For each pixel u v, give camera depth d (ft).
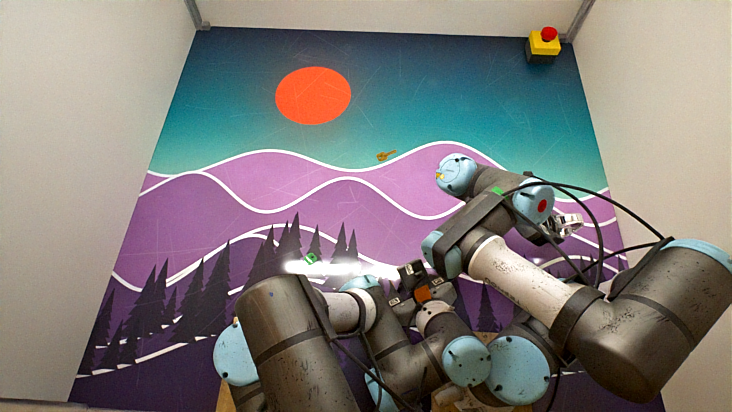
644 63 2.776
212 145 3.344
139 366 2.570
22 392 2.152
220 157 3.289
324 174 3.206
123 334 2.661
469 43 3.854
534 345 1.924
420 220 3.015
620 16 3.082
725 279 1.306
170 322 2.693
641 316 1.265
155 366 2.569
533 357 1.895
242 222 3.022
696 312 1.259
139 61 3.054
